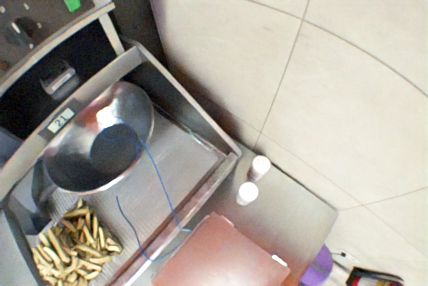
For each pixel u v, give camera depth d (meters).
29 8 0.144
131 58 0.380
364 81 0.258
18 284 0.323
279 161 0.687
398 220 0.403
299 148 0.540
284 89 0.412
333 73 0.293
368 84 0.256
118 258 0.382
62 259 0.308
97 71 0.337
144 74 0.467
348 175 0.458
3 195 0.265
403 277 0.580
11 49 0.155
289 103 0.435
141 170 0.482
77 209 0.409
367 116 0.299
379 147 0.321
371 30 0.192
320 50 0.279
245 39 0.374
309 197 0.644
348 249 0.838
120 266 0.373
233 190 0.673
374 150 0.336
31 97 0.325
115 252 0.378
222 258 0.557
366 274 0.847
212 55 0.490
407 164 0.285
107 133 0.538
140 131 0.513
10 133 0.240
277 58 0.359
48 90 0.304
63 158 0.439
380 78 0.231
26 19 0.145
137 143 0.517
